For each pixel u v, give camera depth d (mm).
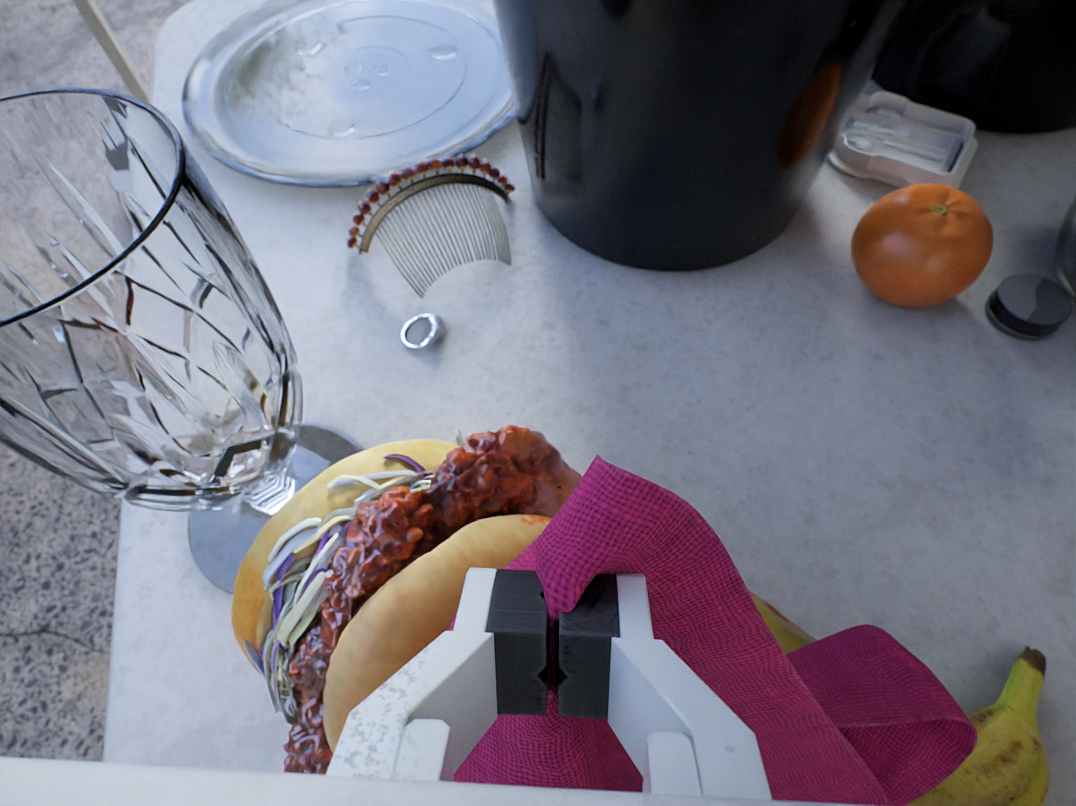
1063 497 299
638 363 347
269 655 202
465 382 346
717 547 123
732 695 152
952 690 259
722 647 140
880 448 315
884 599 279
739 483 309
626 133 296
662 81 266
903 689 176
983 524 294
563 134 320
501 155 441
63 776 73
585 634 103
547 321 365
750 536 296
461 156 385
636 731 100
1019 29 372
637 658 98
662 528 114
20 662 999
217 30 538
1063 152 418
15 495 1148
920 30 409
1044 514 295
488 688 105
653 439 323
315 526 202
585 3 251
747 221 346
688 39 248
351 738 85
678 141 292
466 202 418
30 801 70
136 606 291
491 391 342
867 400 330
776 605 279
